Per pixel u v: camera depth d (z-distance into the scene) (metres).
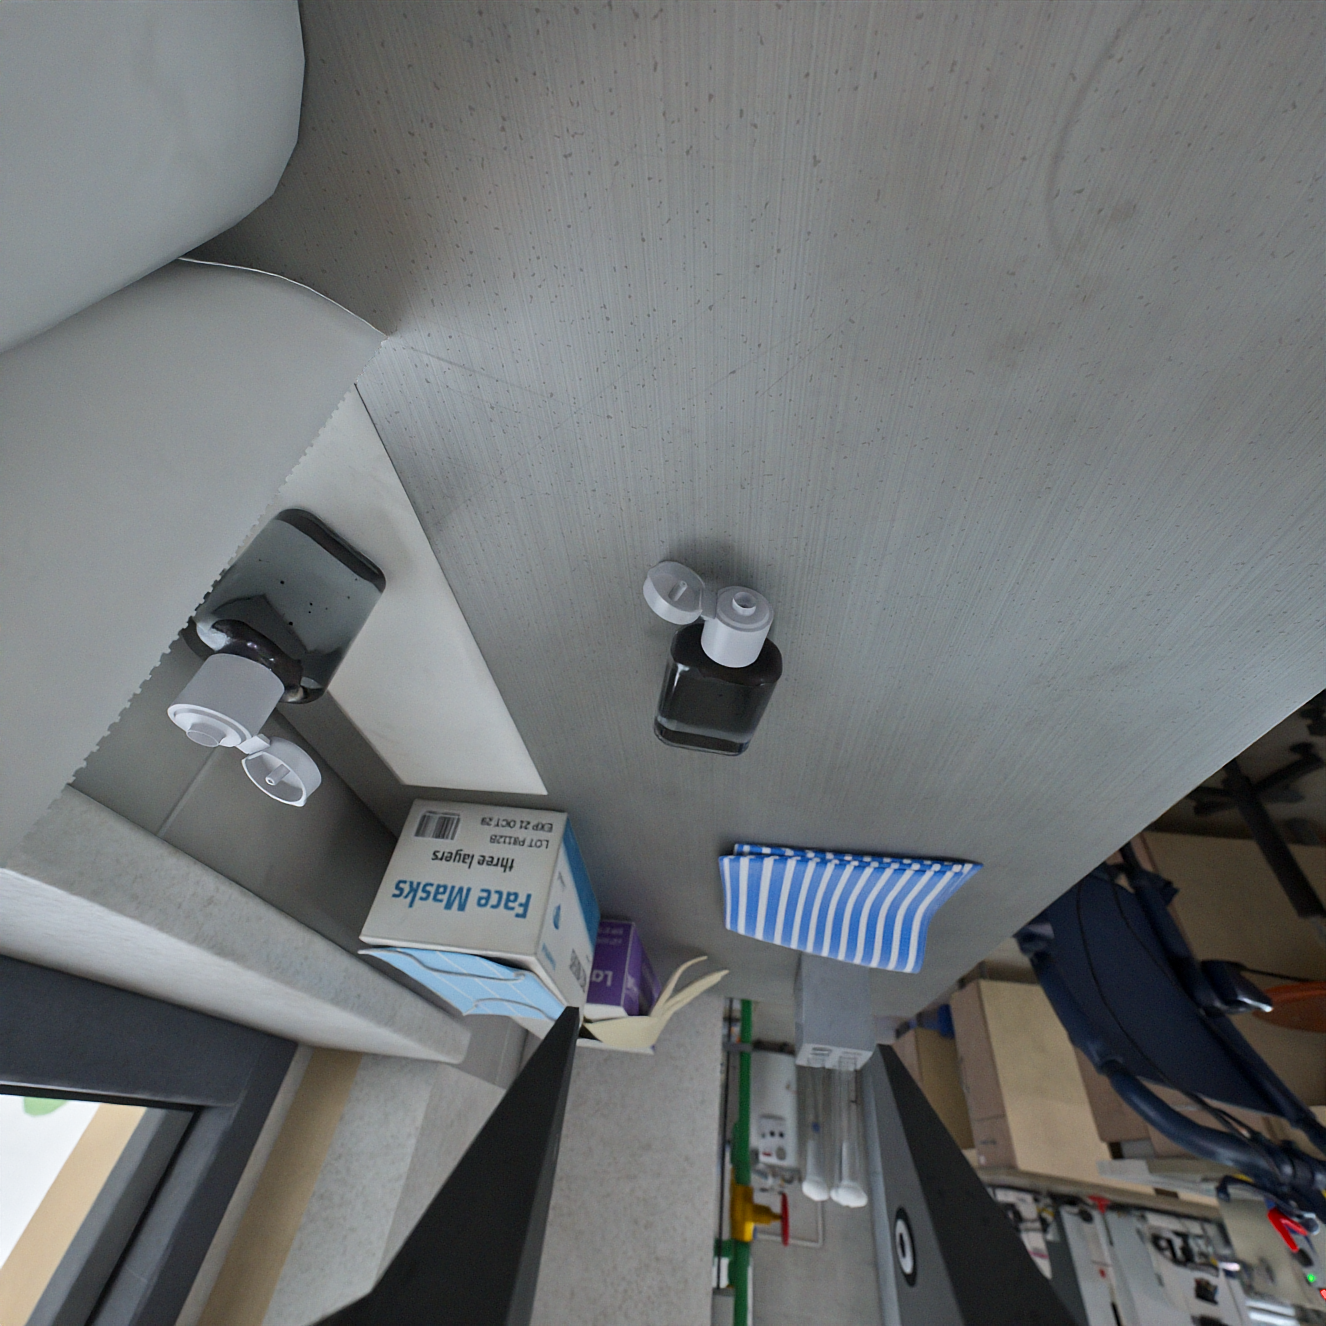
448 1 0.118
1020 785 0.304
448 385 0.176
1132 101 0.119
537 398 0.176
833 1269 5.048
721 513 0.200
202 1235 0.473
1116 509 0.183
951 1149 0.096
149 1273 0.439
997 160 0.126
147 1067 0.417
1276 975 1.377
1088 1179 2.620
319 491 0.210
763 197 0.134
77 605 0.117
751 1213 1.118
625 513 0.204
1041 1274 0.083
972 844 0.358
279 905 0.359
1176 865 1.733
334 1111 0.555
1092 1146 2.684
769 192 0.134
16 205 0.083
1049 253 0.137
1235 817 1.871
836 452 0.179
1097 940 0.966
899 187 0.131
